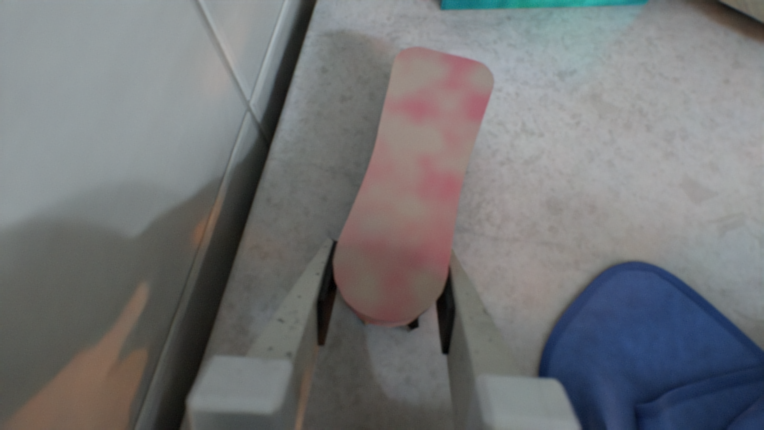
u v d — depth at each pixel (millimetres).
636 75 187
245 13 156
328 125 176
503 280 158
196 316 166
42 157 83
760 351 151
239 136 175
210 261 168
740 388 145
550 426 73
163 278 136
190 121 133
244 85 168
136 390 134
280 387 76
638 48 192
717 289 159
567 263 160
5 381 85
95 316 107
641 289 157
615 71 188
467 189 168
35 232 85
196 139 139
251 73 171
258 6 166
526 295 156
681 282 158
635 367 148
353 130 175
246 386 75
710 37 195
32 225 84
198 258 159
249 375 77
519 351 150
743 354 151
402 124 134
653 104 183
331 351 148
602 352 148
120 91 100
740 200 170
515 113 180
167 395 155
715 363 149
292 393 83
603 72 187
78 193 94
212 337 149
